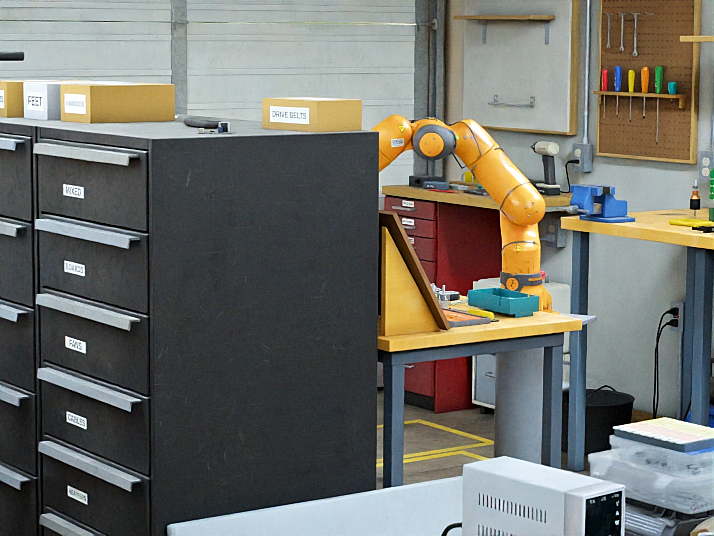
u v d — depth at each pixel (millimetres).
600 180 7413
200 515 4007
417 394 7787
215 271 3961
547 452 4681
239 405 4033
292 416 4116
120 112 4457
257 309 4032
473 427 7402
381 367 8101
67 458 4204
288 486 4131
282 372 4088
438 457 6880
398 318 4374
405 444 7091
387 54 7935
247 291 4013
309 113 4112
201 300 3949
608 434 6908
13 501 4537
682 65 6960
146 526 3968
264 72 7590
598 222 6404
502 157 5281
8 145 4351
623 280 7342
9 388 4511
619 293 7366
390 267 4345
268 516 4059
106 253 4035
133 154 3895
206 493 4010
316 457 4166
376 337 4224
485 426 7422
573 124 7488
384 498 4235
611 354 7429
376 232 4192
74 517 4259
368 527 4207
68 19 7068
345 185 4129
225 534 3996
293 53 7663
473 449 7014
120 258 3983
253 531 4035
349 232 4149
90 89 4399
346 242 4148
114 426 4060
